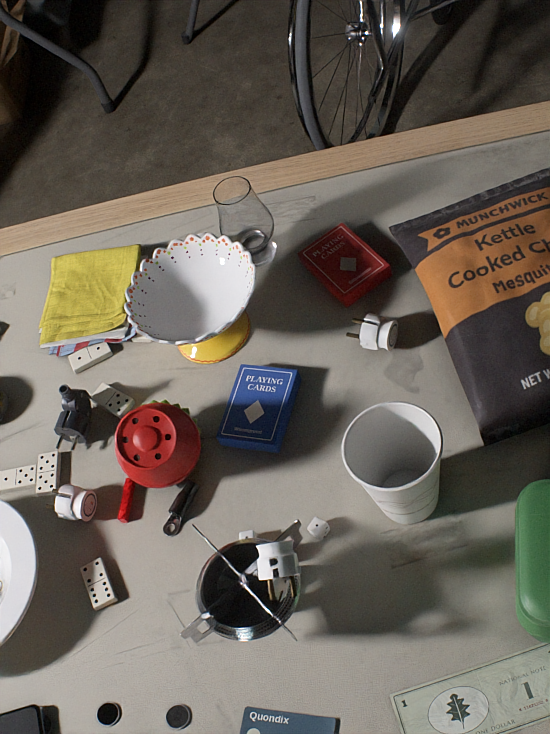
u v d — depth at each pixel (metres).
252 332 1.096
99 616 0.947
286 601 0.834
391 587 0.889
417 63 2.390
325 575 0.912
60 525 1.017
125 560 0.975
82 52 2.792
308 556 0.928
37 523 1.026
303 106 1.862
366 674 0.849
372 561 0.908
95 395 1.090
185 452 0.962
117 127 2.545
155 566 0.963
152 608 0.937
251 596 0.842
